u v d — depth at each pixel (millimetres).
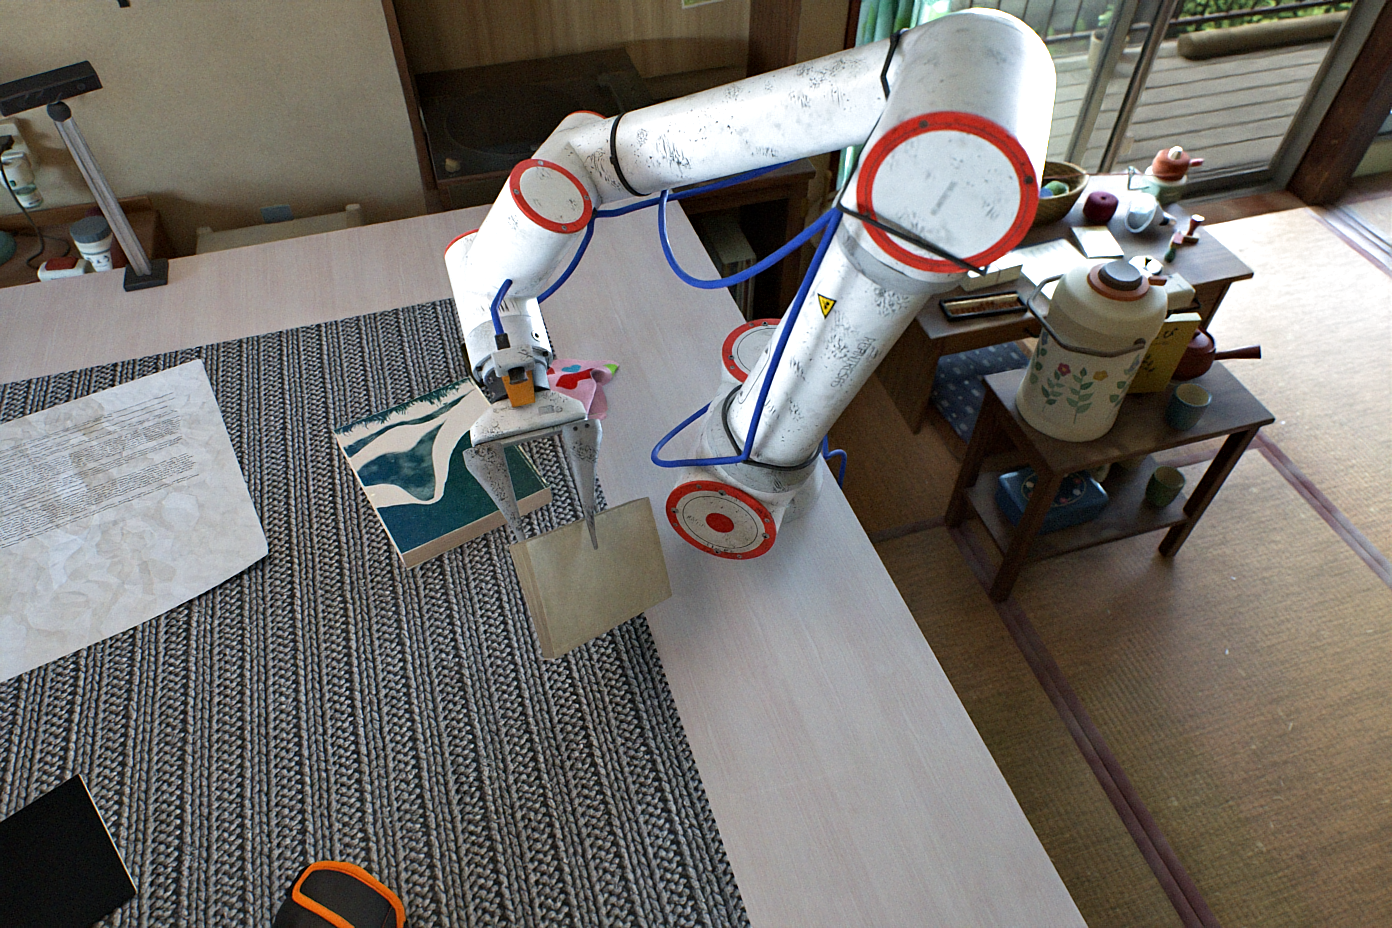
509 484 854
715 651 1010
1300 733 1845
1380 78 2765
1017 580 2087
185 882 848
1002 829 883
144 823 884
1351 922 1612
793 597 1056
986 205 600
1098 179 2547
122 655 1004
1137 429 1762
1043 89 632
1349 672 1935
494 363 809
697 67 2091
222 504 1143
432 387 1283
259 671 991
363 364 1314
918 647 1014
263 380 1292
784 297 2177
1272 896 1640
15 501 1145
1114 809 1742
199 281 1441
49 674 988
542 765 923
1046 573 2100
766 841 875
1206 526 2189
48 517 1129
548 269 868
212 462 1189
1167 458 2333
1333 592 2067
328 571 1078
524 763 924
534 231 814
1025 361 2518
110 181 1939
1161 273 2266
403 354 1328
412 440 1176
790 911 834
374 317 1383
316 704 966
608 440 1218
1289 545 2153
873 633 1025
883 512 2215
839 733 947
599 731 947
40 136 1839
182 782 910
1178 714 1871
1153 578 2091
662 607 1047
